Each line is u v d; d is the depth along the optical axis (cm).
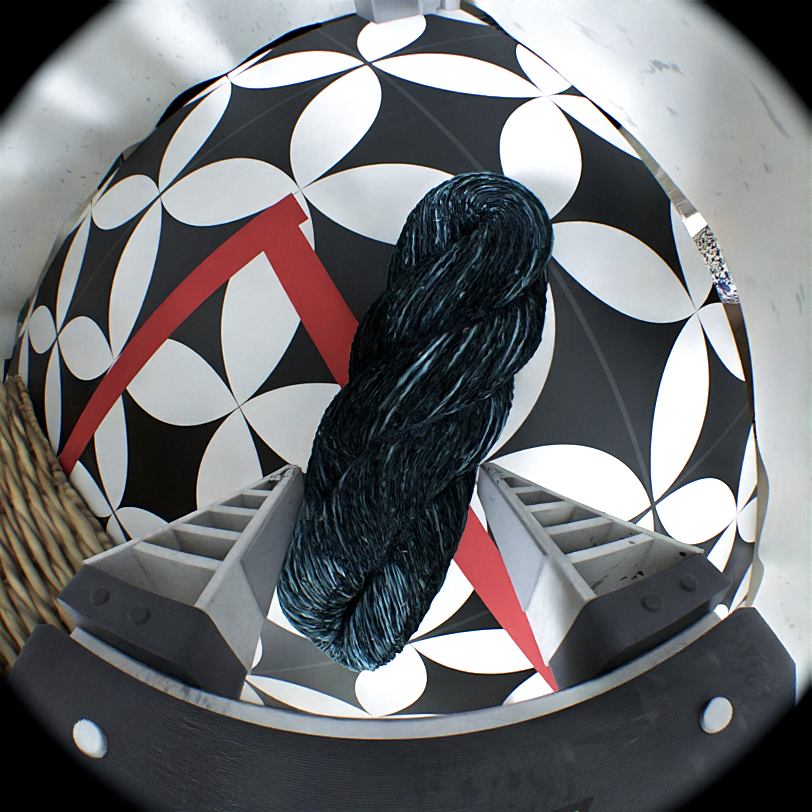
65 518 12.6
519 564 6.6
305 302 13.9
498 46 11.7
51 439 15.9
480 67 12.1
